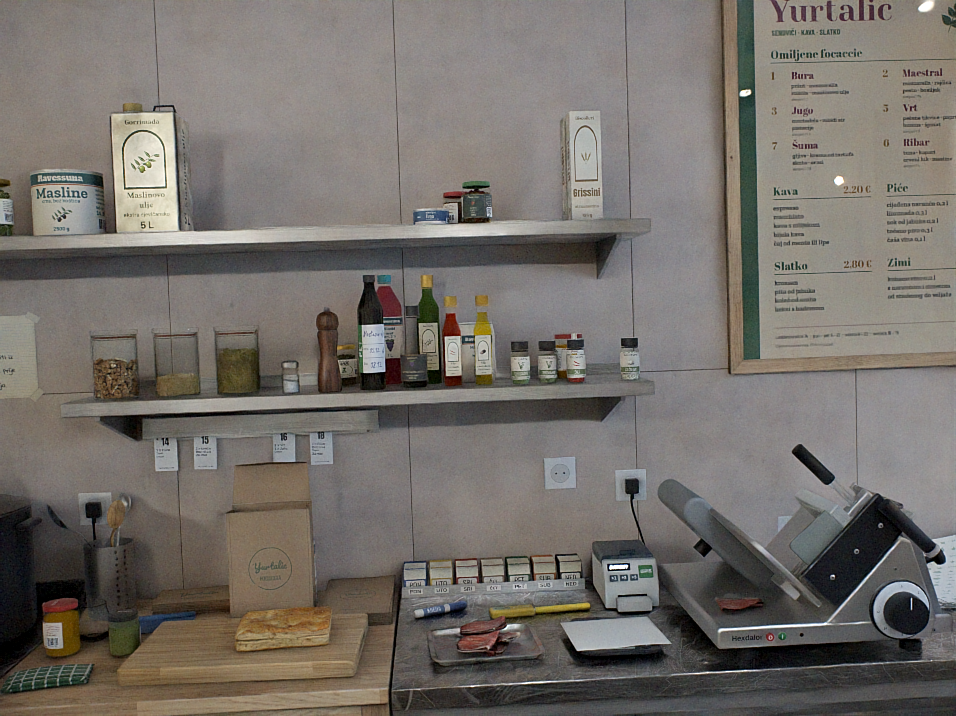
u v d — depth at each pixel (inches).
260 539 87.50
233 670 74.47
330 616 80.54
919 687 75.51
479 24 97.16
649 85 98.42
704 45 98.55
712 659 76.04
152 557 97.94
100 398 89.67
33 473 96.83
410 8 96.69
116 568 91.60
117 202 86.30
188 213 89.33
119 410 85.28
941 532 102.62
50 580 97.46
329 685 73.34
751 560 84.02
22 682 74.34
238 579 87.33
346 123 96.84
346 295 97.71
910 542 75.10
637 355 89.31
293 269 97.27
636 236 92.59
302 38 96.17
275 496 90.96
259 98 96.23
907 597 73.31
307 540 87.87
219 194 96.48
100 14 94.97
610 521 100.49
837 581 74.61
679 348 99.97
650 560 90.16
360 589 94.42
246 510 90.61
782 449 101.19
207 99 95.94
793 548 75.00
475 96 97.49
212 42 95.69
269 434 97.46
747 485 101.17
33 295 95.94
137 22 95.21
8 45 94.62
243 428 96.34
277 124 96.46
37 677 74.78
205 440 97.11
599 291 99.21
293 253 97.19
